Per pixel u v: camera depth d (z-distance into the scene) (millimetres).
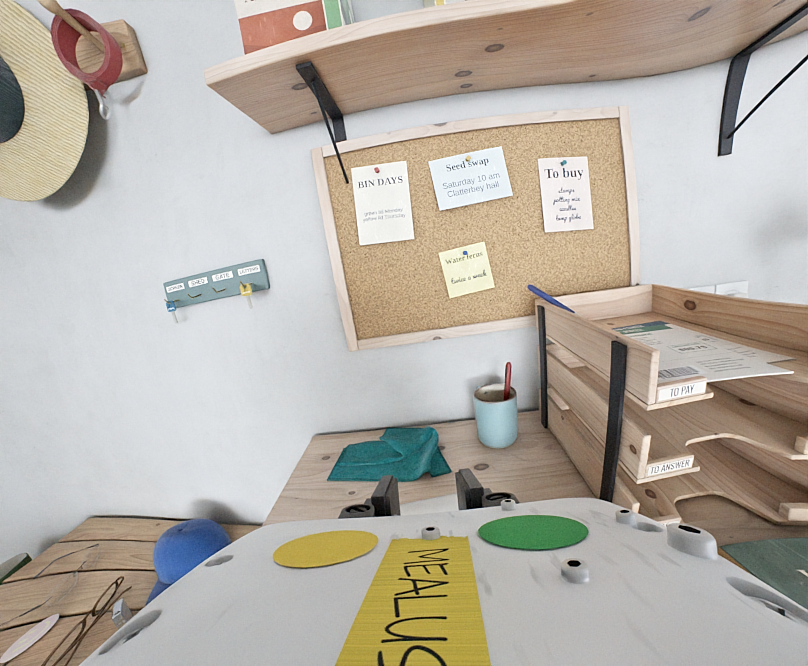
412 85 466
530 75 462
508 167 536
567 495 406
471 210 561
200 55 517
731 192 519
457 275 591
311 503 479
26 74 498
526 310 601
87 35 479
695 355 329
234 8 492
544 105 511
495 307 604
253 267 611
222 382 698
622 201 534
